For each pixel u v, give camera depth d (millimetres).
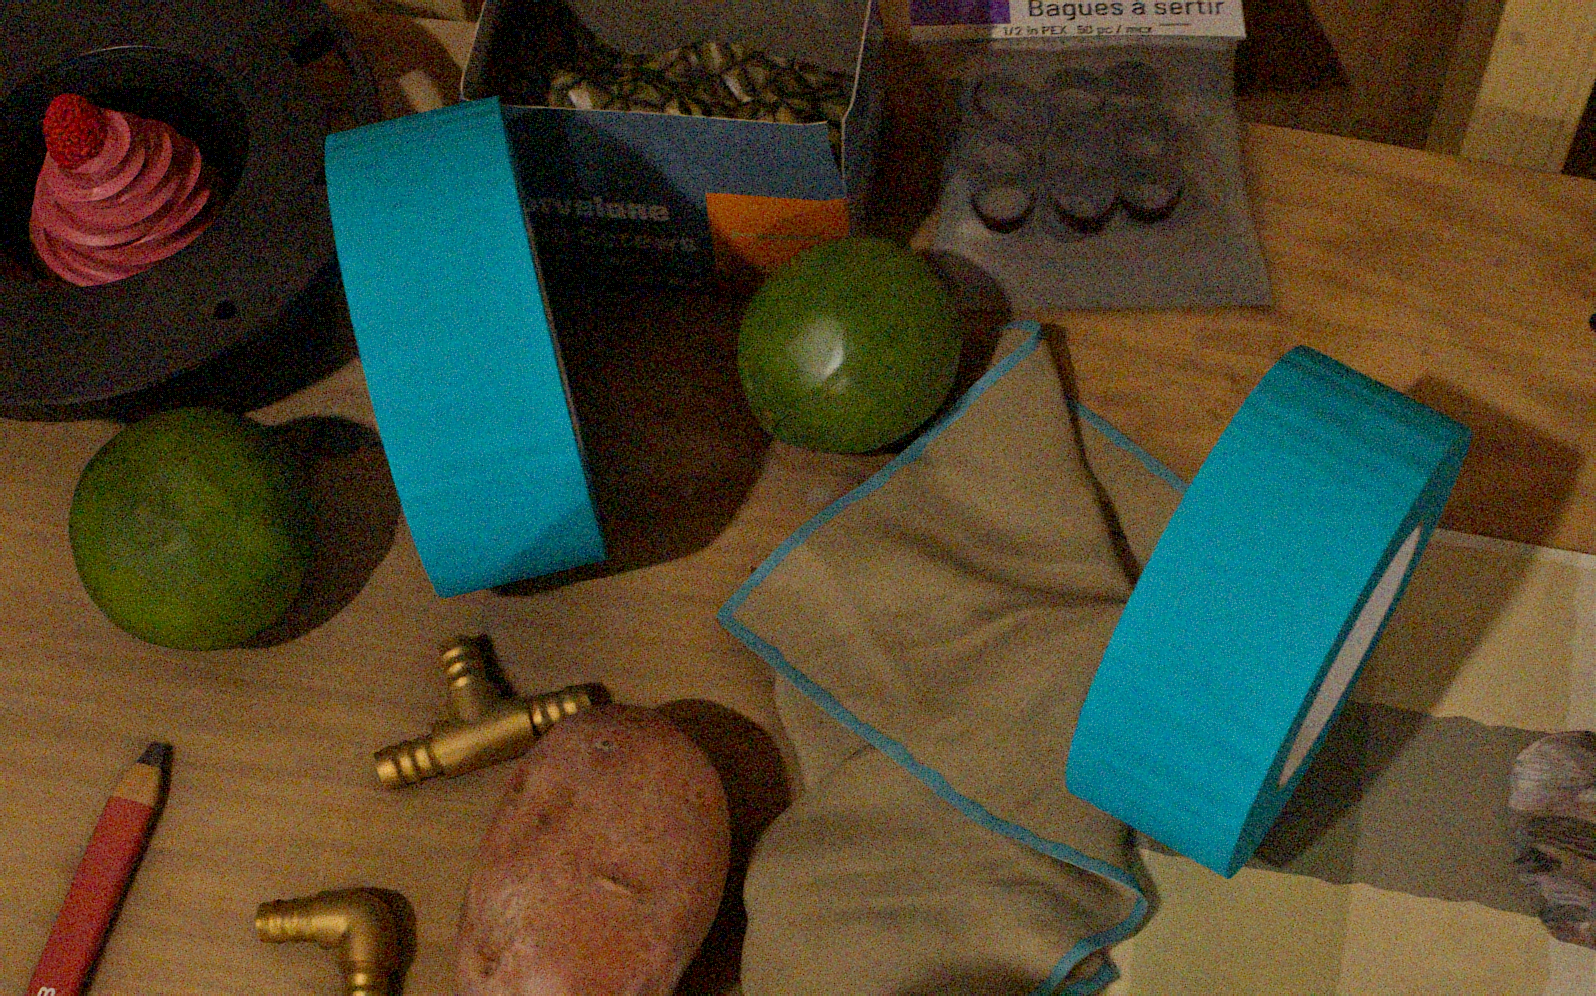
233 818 647
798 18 696
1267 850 641
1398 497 528
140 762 648
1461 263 712
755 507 681
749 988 618
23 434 693
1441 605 669
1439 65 860
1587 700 658
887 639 650
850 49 707
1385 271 711
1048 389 680
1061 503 671
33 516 682
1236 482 529
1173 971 629
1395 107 888
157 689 661
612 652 665
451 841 644
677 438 690
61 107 640
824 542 658
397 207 559
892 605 653
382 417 561
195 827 646
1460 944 630
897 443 689
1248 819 557
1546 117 753
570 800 587
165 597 609
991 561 668
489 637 667
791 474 685
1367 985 628
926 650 648
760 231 672
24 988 630
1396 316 705
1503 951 630
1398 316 705
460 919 598
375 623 668
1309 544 525
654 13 699
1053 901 625
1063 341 701
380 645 666
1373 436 538
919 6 744
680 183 655
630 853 584
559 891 579
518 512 588
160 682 662
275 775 652
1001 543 672
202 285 645
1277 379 544
